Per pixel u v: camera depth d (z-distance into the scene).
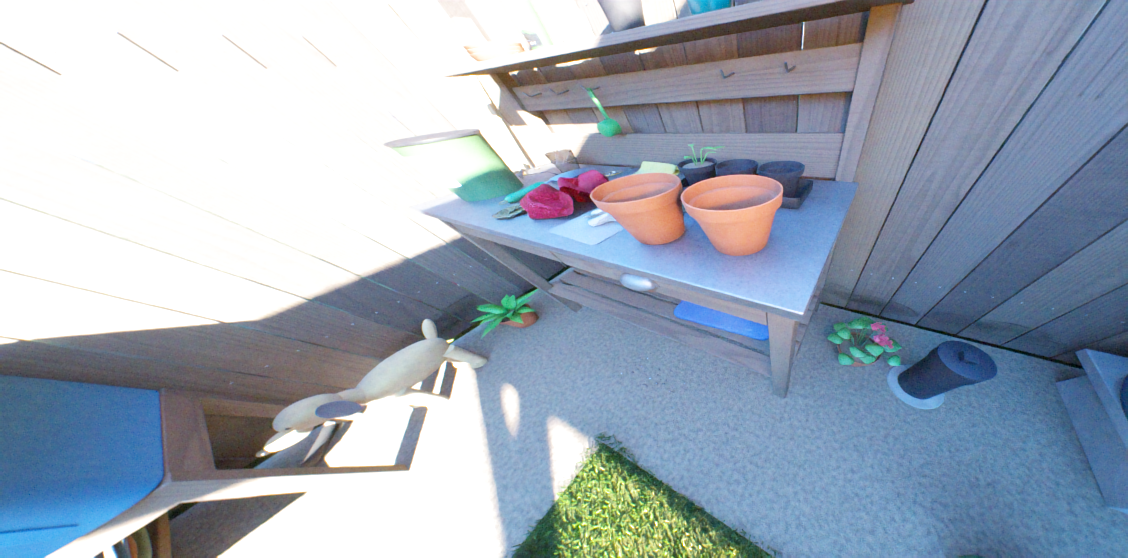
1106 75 0.405
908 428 0.829
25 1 0.520
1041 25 0.393
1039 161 0.520
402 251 1.060
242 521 0.787
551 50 0.567
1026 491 0.690
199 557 0.730
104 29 0.576
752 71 0.556
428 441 0.926
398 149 0.643
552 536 0.688
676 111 0.756
